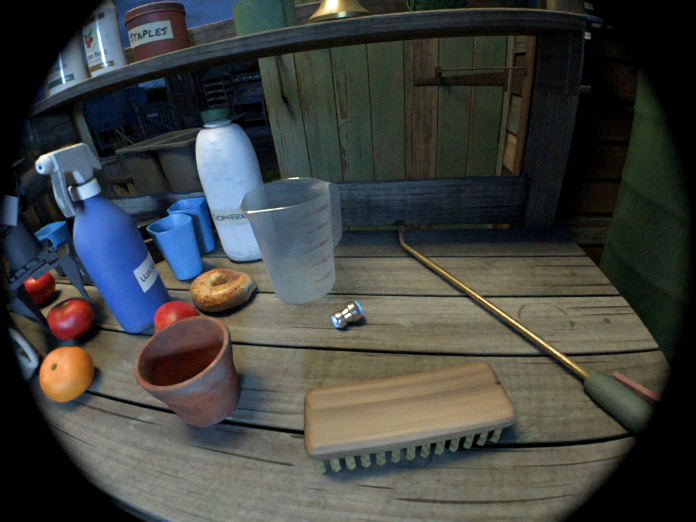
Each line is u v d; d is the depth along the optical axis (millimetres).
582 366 288
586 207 1055
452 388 242
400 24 328
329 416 232
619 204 765
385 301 411
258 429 272
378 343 350
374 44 1022
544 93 433
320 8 363
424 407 231
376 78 1082
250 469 240
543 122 450
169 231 444
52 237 512
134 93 7634
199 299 408
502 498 201
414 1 341
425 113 1149
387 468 233
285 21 381
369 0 419
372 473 231
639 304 694
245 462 245
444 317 375
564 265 437
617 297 364
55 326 355
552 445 235
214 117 427
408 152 1226
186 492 223
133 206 670
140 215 576
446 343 340
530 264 449
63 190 287
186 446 259
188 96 7465
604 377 245
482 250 495
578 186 1026
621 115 874
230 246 513
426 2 332
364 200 581
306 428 227
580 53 316
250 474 236
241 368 336
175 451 255
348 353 341
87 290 503
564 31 322
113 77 400
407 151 1224
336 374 319
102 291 354
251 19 369
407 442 215
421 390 244
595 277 405
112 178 2699
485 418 218
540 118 455
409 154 1230
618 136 907
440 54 1041
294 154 1217
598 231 1096
